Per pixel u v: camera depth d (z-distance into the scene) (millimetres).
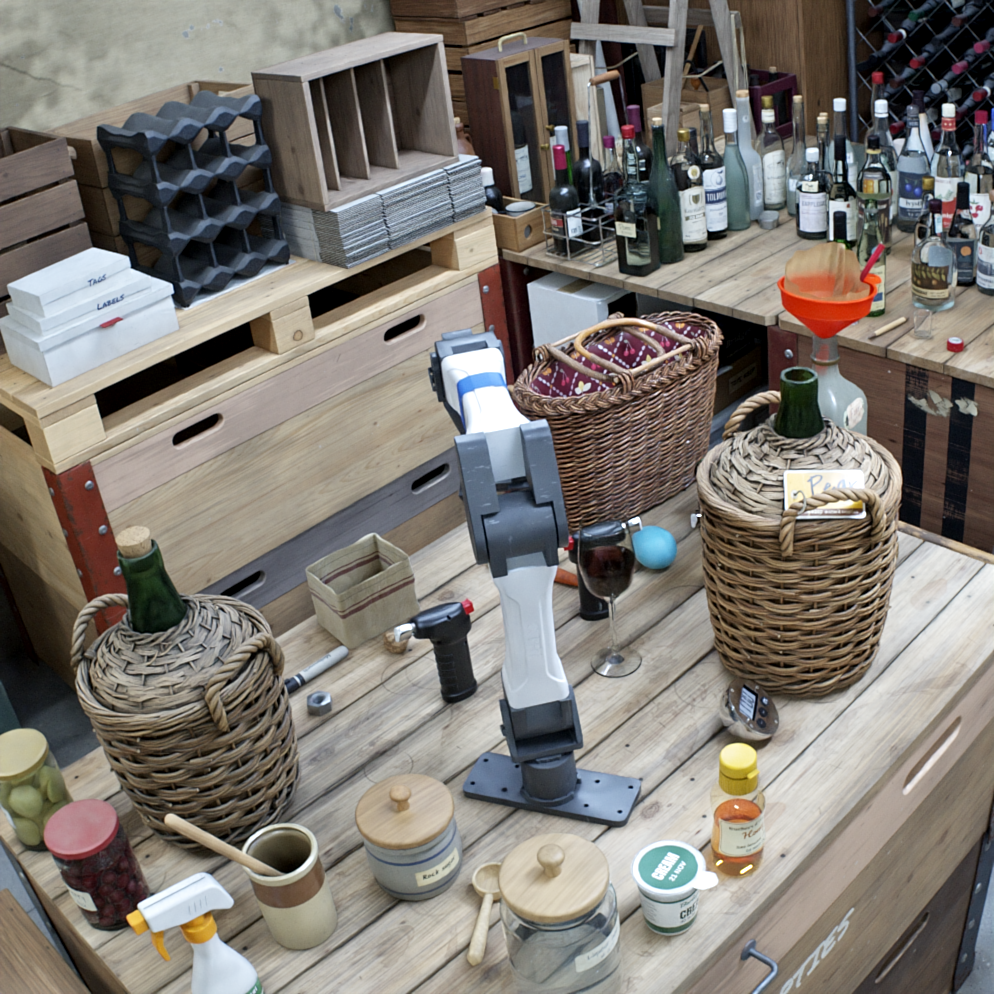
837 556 1352
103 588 2432
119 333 2363
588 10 3245
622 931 1210
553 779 1347
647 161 2804
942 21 3520
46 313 2255
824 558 1355
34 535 2613
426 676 1609
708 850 1290
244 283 2637
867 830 1377
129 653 1281
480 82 2966
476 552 1168
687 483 1944
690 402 1820
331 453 2766
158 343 2409
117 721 1246
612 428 1743
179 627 1283
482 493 1158
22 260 2450
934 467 2317
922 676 1480
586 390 1883
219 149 2656
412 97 2782
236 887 1319
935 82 3684
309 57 2602
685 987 1154
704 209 2773
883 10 3431
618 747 1449
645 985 1147
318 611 1716
